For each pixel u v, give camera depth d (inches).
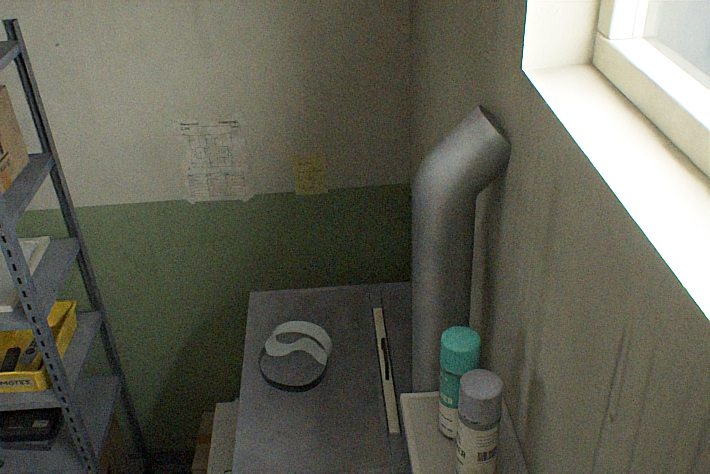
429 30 66.65
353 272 100.01
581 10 35.04
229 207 93.86
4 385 87.44
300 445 57.56
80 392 105.33
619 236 25.63
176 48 82.21
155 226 95.22
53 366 83.41
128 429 116.18
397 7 80.20
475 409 36.74
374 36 81.93
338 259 98.75
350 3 79.85
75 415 87.87
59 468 93.72
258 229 95.81
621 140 29.13
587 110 31.79
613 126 30.26
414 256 45.69
